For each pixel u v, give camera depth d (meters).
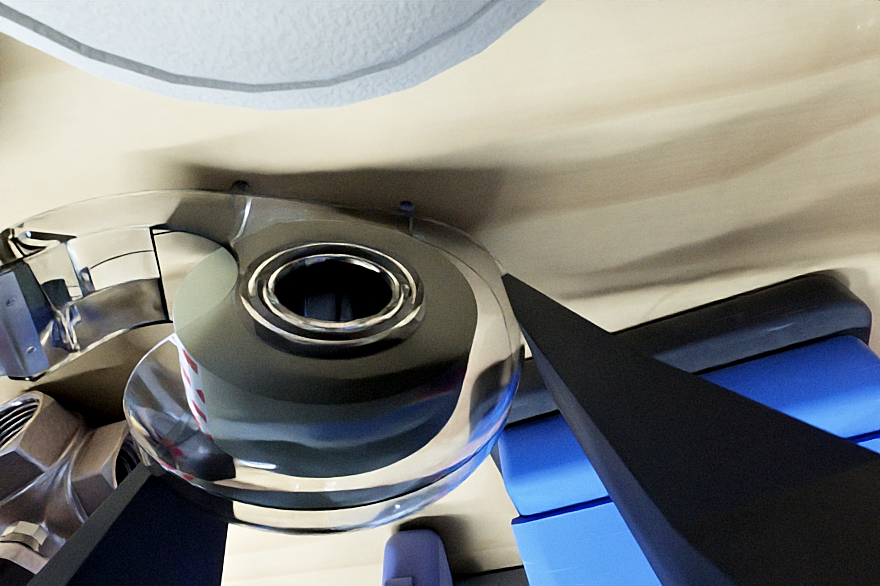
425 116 0.116
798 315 0.136
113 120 0.114
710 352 0.140
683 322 0.148
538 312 0.075
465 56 0.052
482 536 0.220
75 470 0.144
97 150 0.118
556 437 0.143
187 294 0.090
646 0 0.104
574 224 0.134
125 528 0.076
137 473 0.085
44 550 0.140
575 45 0.109
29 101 0.111
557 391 0.073
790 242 0.139
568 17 0.105
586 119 0.118
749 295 0.147
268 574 0.232
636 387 0.054
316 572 0.233
